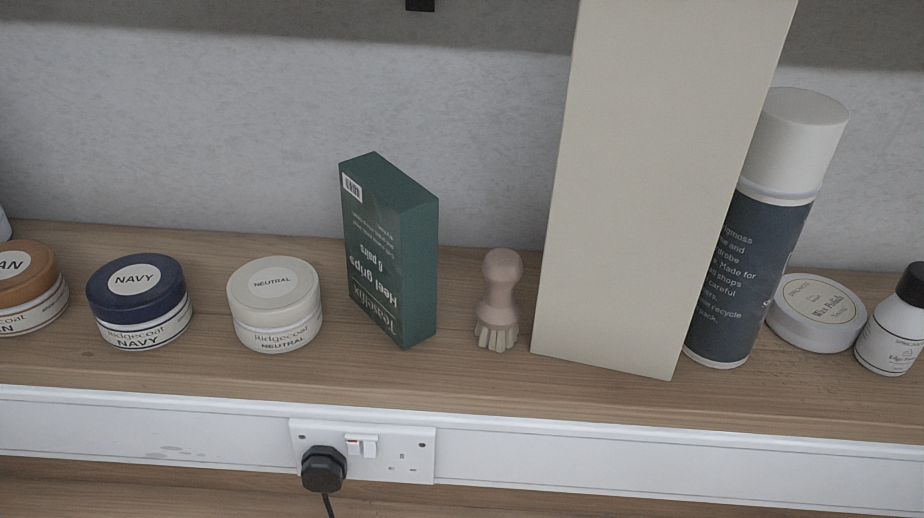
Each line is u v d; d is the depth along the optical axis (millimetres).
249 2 479
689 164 380
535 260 583
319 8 479
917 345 471
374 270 480
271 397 475
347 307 528
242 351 488
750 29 332
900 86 492
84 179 577
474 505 806
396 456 702
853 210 556
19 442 737
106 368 471
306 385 466
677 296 435
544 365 488
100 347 486
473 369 483
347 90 515
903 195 546
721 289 453
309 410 682
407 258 444
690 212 397
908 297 459
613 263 432
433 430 682
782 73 490
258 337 474
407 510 803
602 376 482
